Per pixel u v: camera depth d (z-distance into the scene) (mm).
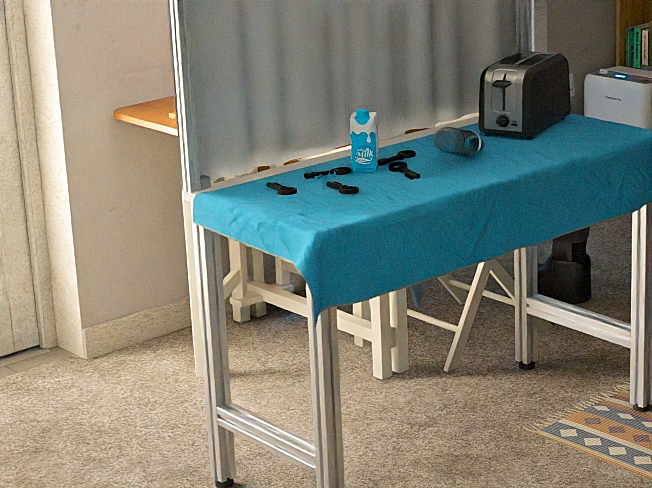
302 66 4007
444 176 3853
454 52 4318
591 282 5347
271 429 3856
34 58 4722
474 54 4382
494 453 4168
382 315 4603
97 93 4747
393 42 4175
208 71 3849
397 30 4182
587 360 4722
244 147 3939
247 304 5038
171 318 5078
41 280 4936
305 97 4033
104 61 4740
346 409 4472
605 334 4388
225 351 3953
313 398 3638
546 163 3914
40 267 4924
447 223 3705
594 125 4245
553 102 4210
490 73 4127
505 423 4338
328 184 3804
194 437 4344
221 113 3892
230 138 3918
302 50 3996
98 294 4899
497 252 3825
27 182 4833
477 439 4252
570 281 5137
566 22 5995
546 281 5170
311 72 4026
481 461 4128
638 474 4018
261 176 3929
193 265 4620
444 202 3688
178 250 5059
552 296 5183
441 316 5115
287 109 4016
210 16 3815
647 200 4161
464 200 3724
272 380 4689
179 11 3690
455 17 4296
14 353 4967
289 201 3716
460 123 4333
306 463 3721
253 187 3838
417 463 4134
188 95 3764
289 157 4054
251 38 3914
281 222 3565
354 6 4084
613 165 4023
